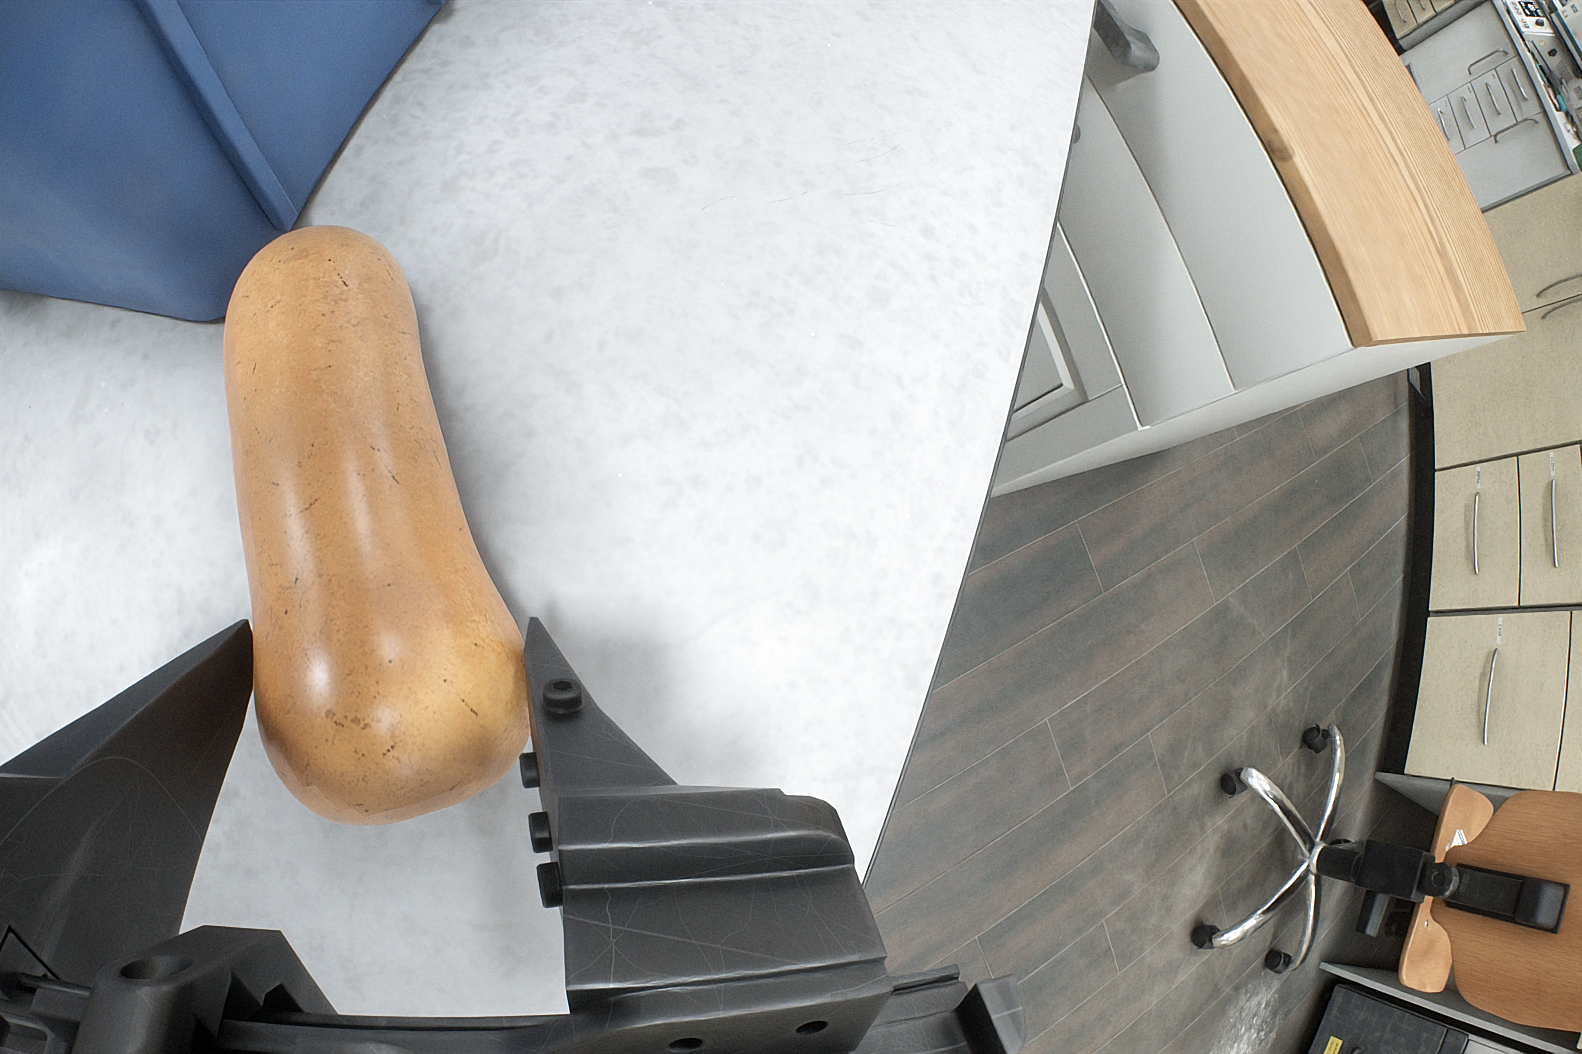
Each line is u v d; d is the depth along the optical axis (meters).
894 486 0.187
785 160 0.180
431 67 0.152
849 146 0.186
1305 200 0.360
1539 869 0.611
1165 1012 1.272
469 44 0.155
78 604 0.130
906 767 0.187
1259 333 0.455
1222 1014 1.326
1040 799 1.176
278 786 0.146
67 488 0.128
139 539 0.135
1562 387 1.027
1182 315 0.522
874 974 0.059
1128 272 0.557
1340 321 0.381
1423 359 0.622
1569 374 1.001
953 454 0.192
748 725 0.176
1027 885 1.170
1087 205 0.564
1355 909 1.476
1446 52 1.312
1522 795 0.692
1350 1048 1.246
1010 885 1.161
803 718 0.180
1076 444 0.723
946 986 0.078
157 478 0.136
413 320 0.128
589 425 0.167
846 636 0.183
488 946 0.159
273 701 0.100
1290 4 0.390
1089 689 1.205
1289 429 1.390
